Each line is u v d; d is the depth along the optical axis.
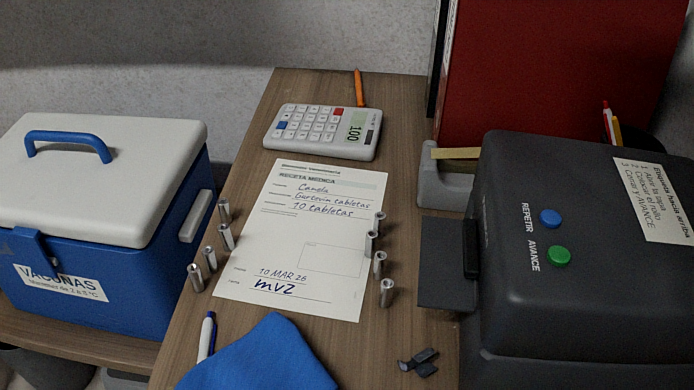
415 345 0.406
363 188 0.560
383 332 0.416
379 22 0.730
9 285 0.677
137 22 0.758
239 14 0.739
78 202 0.572
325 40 0.758
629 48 0.461
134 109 0.878
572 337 0.285
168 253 0.622
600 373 0.310
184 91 0.844
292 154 0.609
